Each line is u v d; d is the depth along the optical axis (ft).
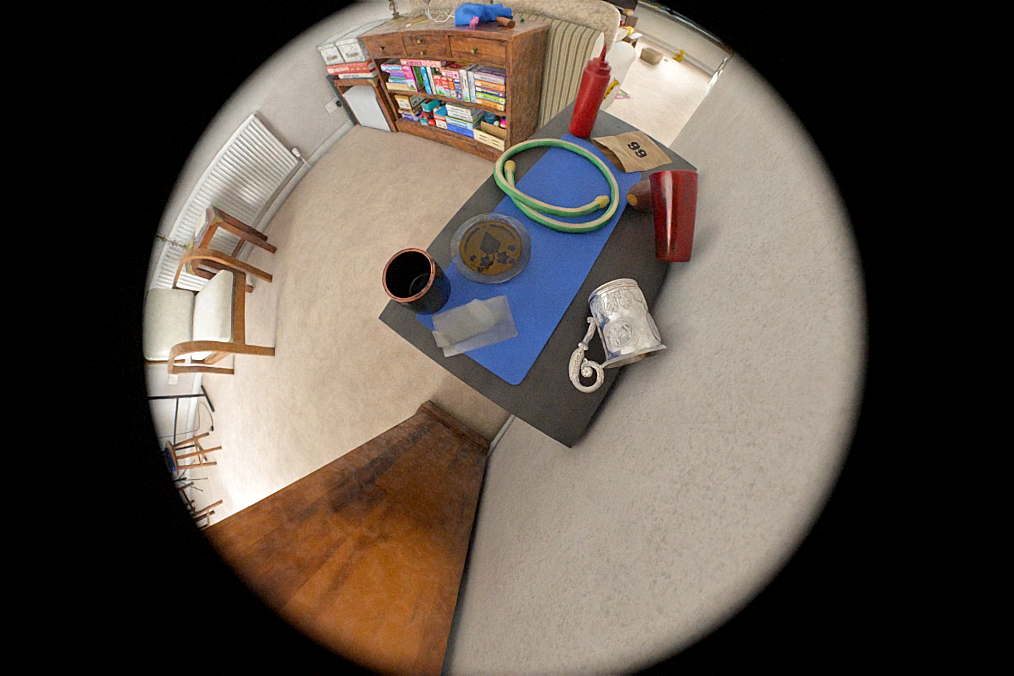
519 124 3.203
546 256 1.159
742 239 0.634
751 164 0.652
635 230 1.199
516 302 1.128
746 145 0.717
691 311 0.828
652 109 4.522
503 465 2.143
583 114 1.096
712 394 0.515
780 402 0.292
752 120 0.662
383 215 3.948
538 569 0.638
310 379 3.549
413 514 1.267
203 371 2.544
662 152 1.280
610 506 0.614
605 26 1.556
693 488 0.394
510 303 1.128
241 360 3.579
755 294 0.493
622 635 0.222
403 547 0.955
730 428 0.396
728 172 0.880
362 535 0.865
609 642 0.224
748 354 0.445
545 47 1.992
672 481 0.469
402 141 4.234
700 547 0.269
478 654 0.396
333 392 3.524
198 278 2.690
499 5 1.349
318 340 3.642
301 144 3.544
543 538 0.778
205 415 3.355
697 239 1.030
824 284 0.247
